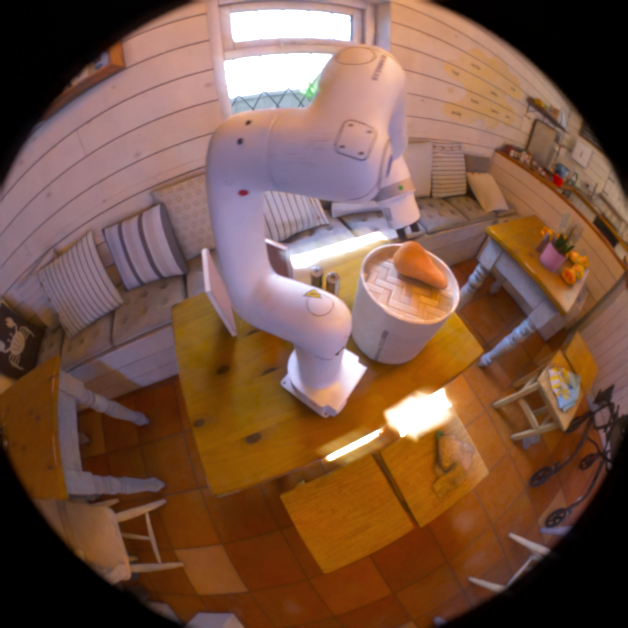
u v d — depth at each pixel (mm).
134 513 612
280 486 963
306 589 624
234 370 525
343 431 446
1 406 350
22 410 384
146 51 323
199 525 813
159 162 765
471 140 1266
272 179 171
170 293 975
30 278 626
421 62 700
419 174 1228
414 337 406
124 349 924
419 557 686
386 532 516
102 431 1043
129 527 717
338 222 1227
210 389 499
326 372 367
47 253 669
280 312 280
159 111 585
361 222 1222
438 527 774
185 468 988
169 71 460
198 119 699
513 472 858
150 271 955
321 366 339
